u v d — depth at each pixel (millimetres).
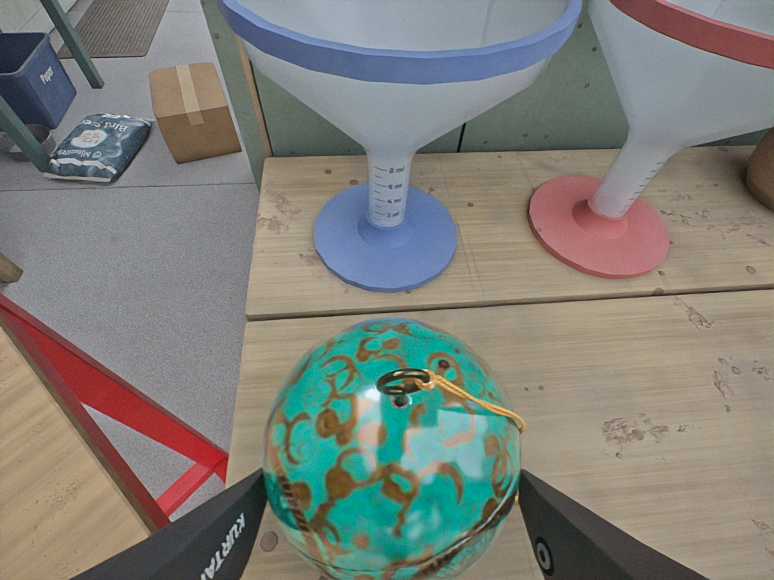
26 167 1490
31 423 237
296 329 181
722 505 147
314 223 219
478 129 255
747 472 154
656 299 200
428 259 202
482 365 106
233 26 102
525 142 267
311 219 221
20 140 1363
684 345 185
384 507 81
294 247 209
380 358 95
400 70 90
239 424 156
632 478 151
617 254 209
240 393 163
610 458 154
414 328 107
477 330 185
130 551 74
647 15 117
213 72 1560
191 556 77
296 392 97
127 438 956
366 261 199
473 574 131
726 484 151
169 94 1460
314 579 129
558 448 156
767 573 135
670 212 237
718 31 106
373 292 195
